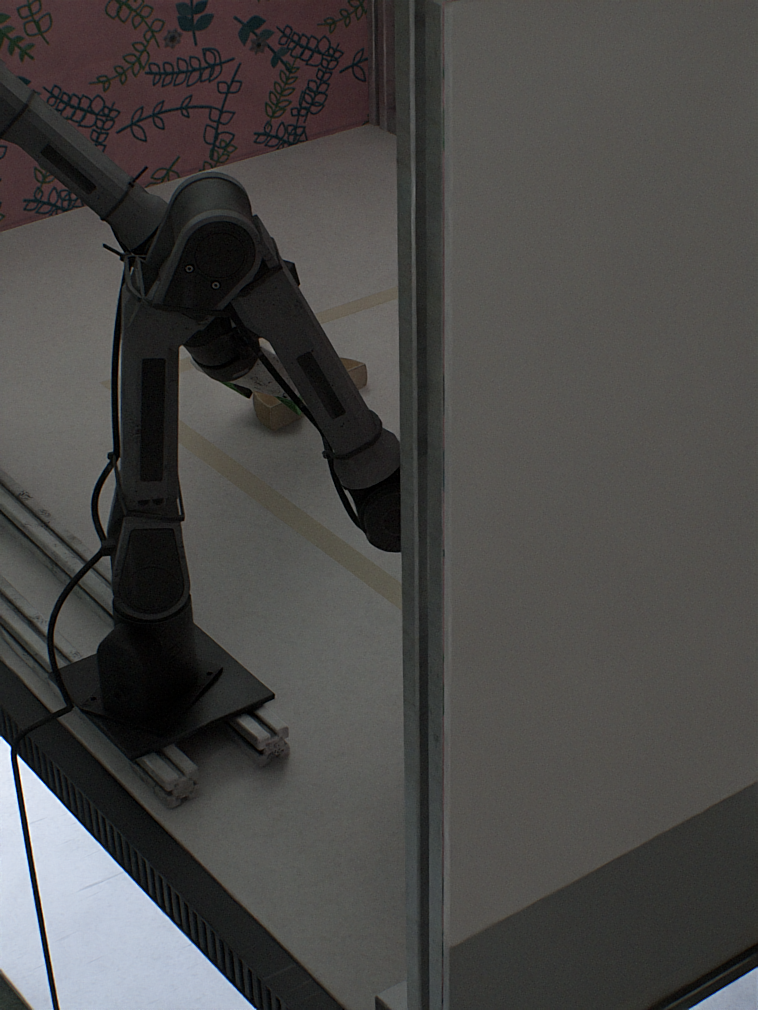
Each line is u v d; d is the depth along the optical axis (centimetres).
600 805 130.9
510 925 130.8
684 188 110.5
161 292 146.8
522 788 125.0
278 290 150.2
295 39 269.1
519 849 127.7
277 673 177.1
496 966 131.9
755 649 133.9
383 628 182.6
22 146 184.0
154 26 254.9
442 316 104.8
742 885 146.4
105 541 162.1
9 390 219.8
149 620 163.0
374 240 250.5
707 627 129.5
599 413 114.3
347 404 156.3
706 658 130.9
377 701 173.7
